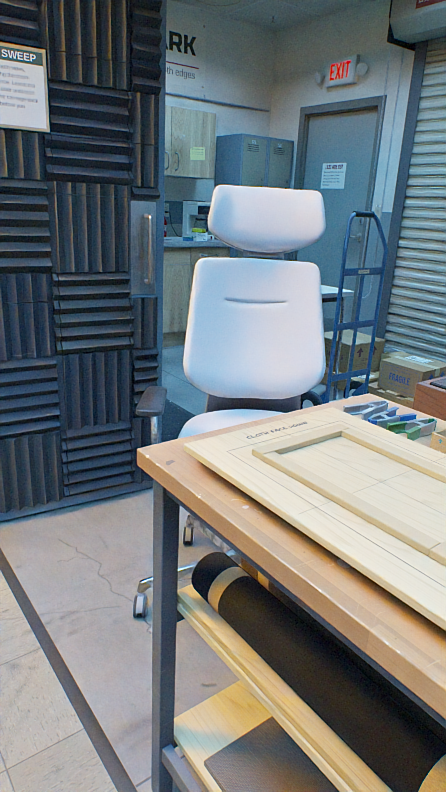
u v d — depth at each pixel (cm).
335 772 72.4
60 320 197.5
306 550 66.7
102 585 181.4
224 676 148.9
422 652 52.1
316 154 497.4
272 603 90.2
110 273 201.5
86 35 174.2
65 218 187.6
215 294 170.3
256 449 82.5
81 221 190.2
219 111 496.3
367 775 72.2
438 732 75.1
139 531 212.0
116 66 181.4
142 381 221.9
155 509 94.3
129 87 185.0
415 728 69.6
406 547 62.1
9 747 126.8
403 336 442.7
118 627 164.0
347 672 77.4
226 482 82.1
